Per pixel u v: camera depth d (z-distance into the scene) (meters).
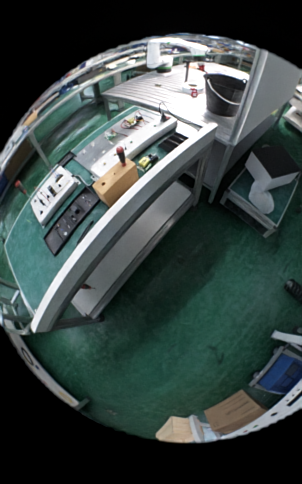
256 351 1.219
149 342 1.205
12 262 0.566
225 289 1.364
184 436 0.651
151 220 1.249
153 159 0.735
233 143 0.871
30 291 0.546
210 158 1.435
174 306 1.303
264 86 0.522
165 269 1.379
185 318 1.282
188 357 1.188
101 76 1.121
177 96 0.999
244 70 3.105
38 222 0.644
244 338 1.254
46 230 0.637
